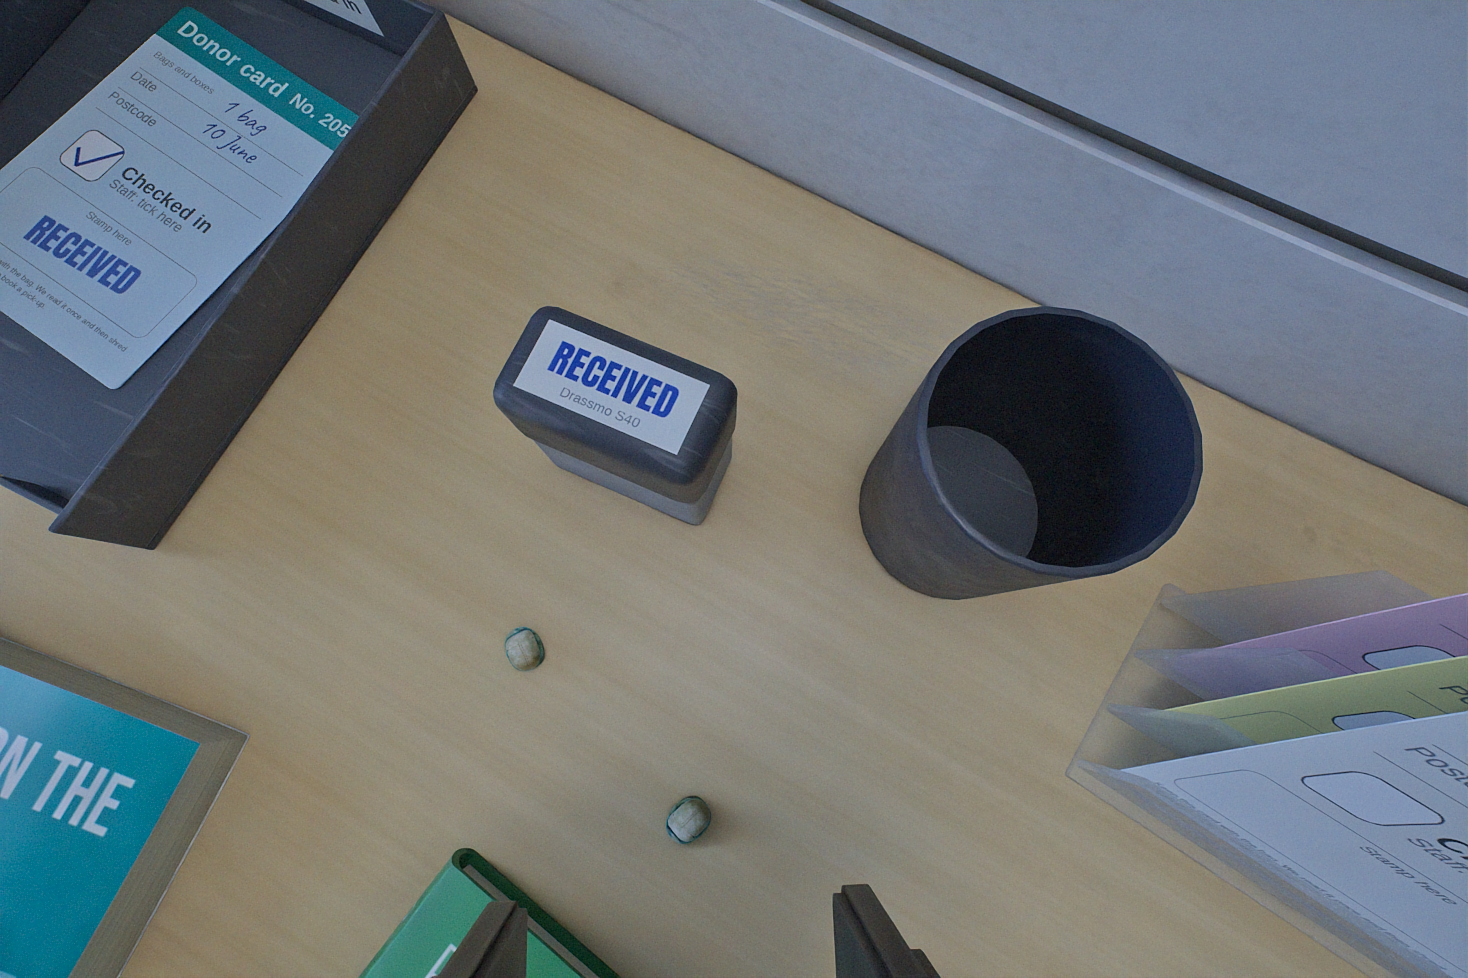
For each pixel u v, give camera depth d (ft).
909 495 0.645
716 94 0.943
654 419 0.651
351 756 0.823
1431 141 0.577
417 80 0.925
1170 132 0.672
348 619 0.860
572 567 0.876
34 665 0.806
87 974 0.727
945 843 0.802
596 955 0.775
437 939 0.723
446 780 0.817
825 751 0.825
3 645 0.835
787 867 0.796
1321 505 0.895
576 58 1.028
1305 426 0.927
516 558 0.878
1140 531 0.615
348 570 0.874
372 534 0.885
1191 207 0.729
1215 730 0.746
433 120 0.983
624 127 1.027
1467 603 0.539
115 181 0.984
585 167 1.011
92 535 0.794
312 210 0.864
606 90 1.058
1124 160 0.727
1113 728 0.831
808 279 0.969
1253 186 0.678
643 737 0.829
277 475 0.903
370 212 0.952
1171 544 0.883
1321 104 0.590
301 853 0.799
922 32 0.711
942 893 0.790
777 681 0.844
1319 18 0.542
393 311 0.957
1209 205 0.718
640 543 0.883
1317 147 0.620
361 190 0.921
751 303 0.960
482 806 0.810
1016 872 0.795
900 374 0.936
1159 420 0.631
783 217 0.992
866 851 0.800
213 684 0.842
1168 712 0.770
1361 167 0.617
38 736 0.754
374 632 0.857
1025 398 0.778
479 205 0.996
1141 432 0.658
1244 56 0.587
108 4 1.057
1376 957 0.778
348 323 0.953
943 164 0.848
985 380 0.761
